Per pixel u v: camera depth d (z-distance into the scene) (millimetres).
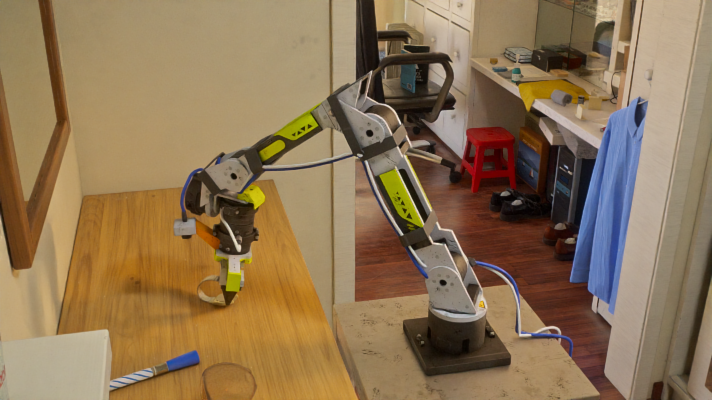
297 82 1838
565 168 3608
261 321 1325
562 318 2997
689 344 2458
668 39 2153
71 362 494
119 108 1763
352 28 1803
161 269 1491
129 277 1462
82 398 461
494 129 4210
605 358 2756
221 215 1291
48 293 1261
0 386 396
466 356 1231
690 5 2048
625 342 2518
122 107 1764
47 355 501
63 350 506
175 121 1806
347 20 1793
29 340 516
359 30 3792
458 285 1200
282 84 1831
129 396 1138
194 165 1859
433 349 1249
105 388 481
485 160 4320
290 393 1147
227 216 1290
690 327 2429
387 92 4106
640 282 2402
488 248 3534
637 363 2467
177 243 1592
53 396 462
